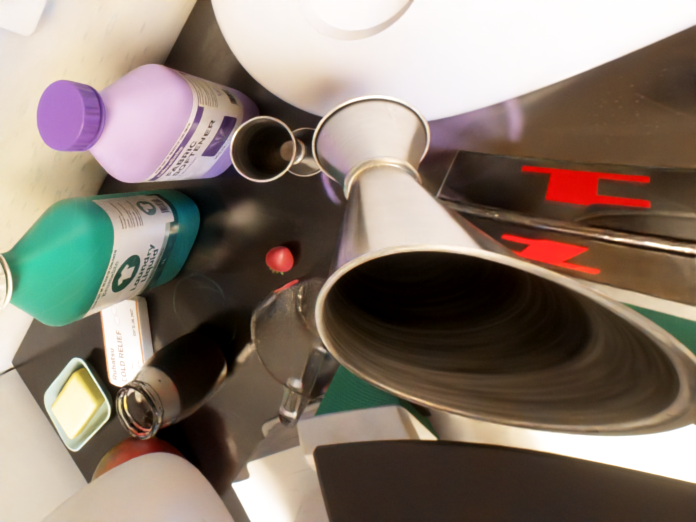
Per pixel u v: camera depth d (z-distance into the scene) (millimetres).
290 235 418
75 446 589
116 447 489
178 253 459
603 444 323
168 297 508
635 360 100
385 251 101
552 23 201
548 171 304
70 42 391
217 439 474
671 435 314
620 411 103
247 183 443
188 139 340
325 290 112
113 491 217
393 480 96
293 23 248
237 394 458
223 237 461
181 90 309
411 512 92
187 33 482
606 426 104
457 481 91
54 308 341
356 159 171
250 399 449
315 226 404
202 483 231
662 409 99
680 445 313
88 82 438
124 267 379
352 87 254
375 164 160
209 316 475
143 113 296
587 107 313
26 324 669
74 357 611
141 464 234
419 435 114
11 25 300
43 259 319
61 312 347
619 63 309
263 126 335
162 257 431
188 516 211
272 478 363
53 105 273
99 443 585
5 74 364
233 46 298
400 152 166
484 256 94
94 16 392
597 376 105
